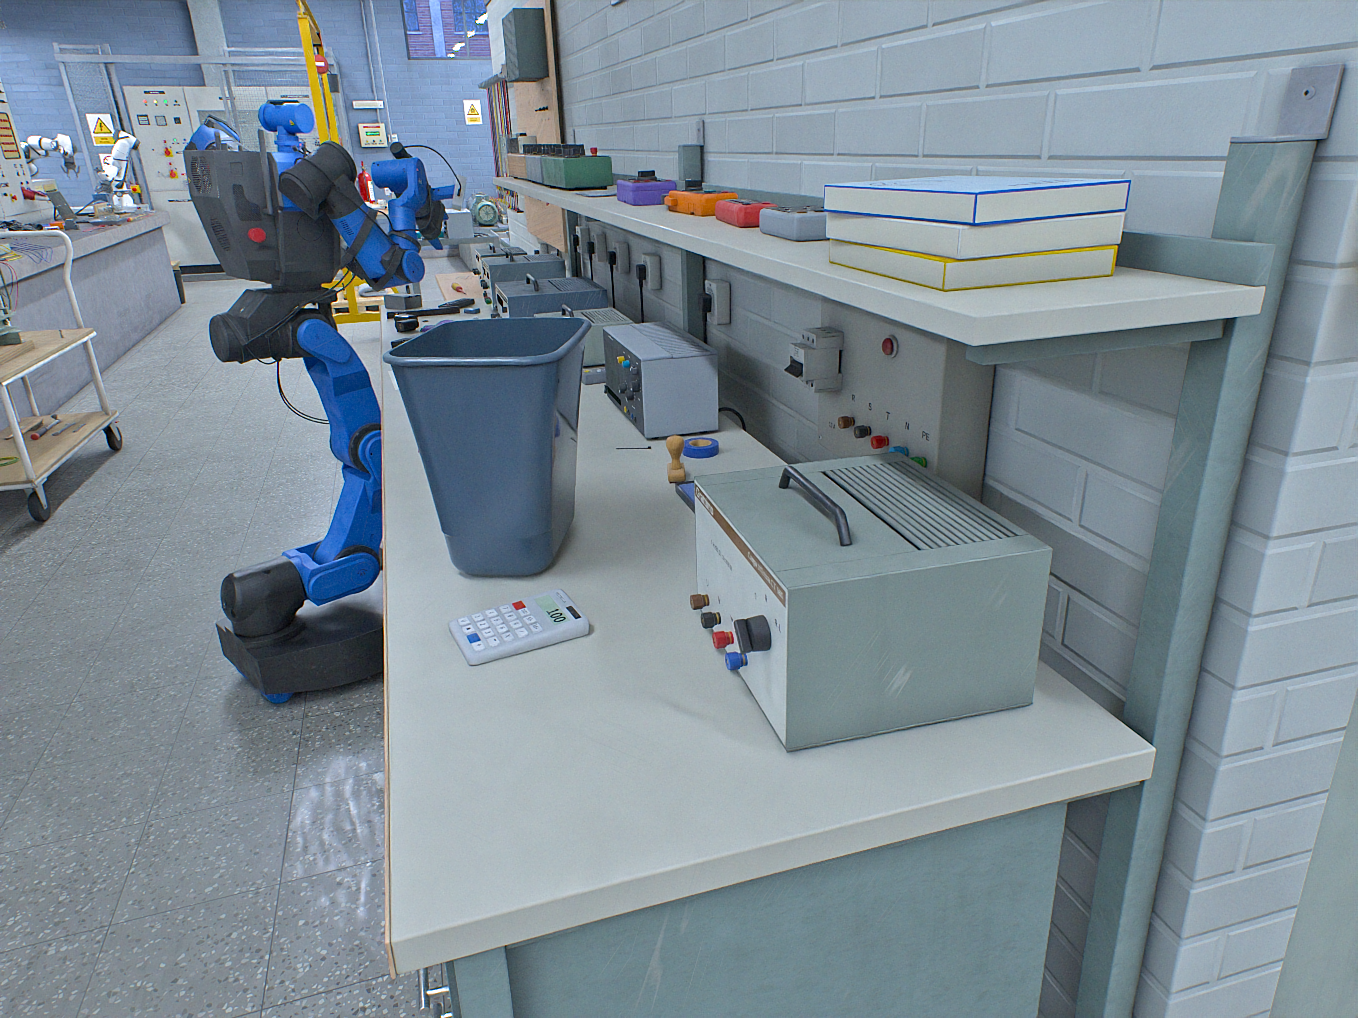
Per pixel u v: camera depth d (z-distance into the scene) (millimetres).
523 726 913
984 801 812
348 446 2491
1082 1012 1050
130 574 3265
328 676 2457
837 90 1398
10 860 1975
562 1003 842
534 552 1194
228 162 2079
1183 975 977
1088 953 1023
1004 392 1103
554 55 3364
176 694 2539
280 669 2396
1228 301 697
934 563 824
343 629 2498
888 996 975
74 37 10159
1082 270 760
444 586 1206
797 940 905
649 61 2299
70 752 2314
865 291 781
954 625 848
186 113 10403
